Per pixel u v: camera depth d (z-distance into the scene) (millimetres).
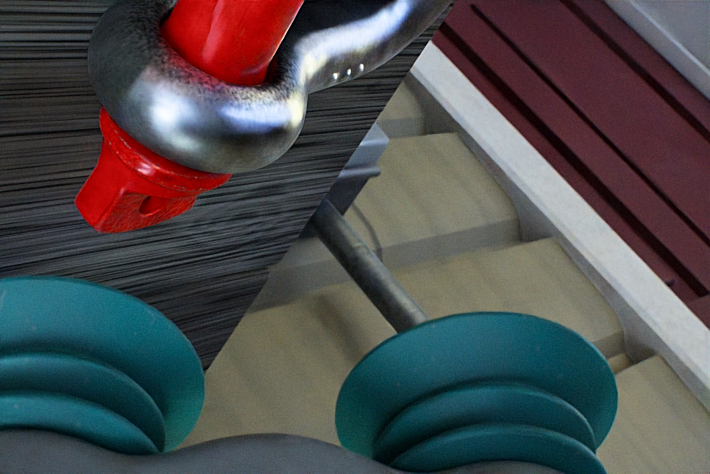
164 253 300
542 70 1563
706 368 814
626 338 837
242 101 202
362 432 139
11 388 122
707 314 1280
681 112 1740
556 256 846
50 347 126
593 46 1733
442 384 132
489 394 127
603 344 814
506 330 131
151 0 210
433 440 124
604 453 705
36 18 209
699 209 1490
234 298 346
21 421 118
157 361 130
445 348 131
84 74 228
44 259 267
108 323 127
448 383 131
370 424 137
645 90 1709
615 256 867
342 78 242
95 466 116
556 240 862
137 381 130
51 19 211
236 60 203
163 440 131
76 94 231
